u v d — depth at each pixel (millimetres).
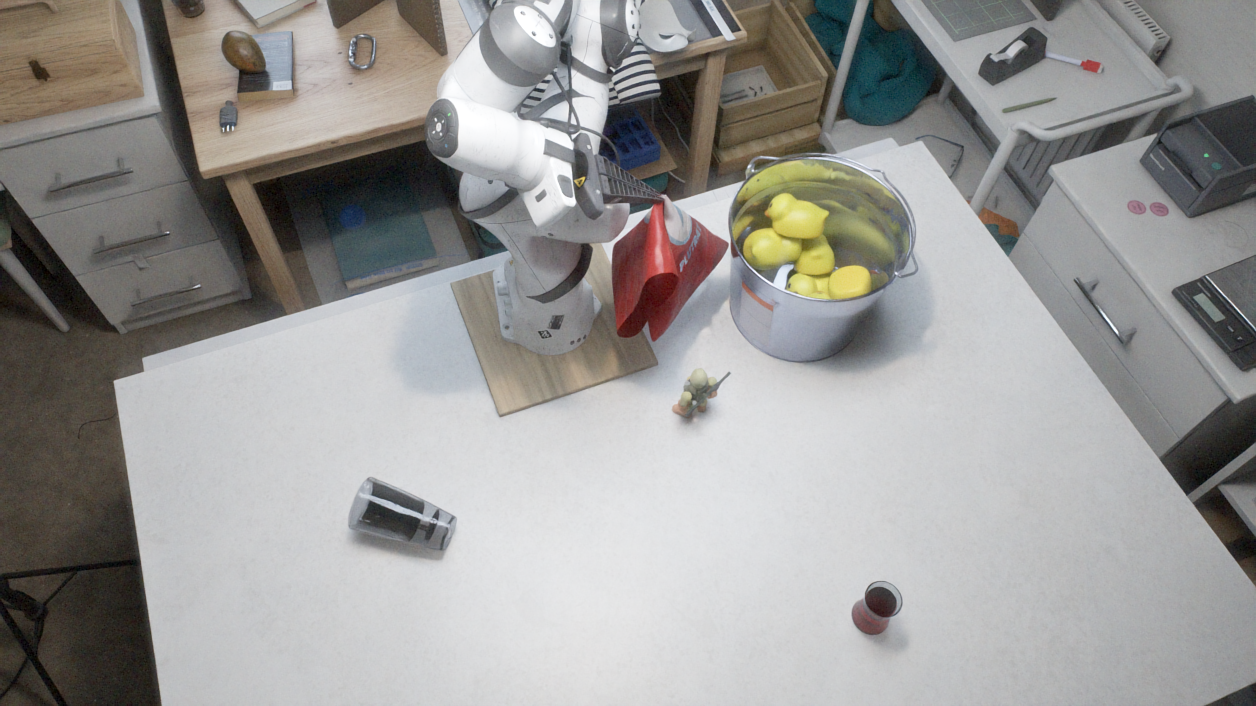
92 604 2272
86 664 2203
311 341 1756
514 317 1692
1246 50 2095
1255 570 2301
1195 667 1491
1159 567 1572
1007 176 2815
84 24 1972
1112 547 1587
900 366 1755
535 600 1521
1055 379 1748
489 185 1444
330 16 2220
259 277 2757
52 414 2522
